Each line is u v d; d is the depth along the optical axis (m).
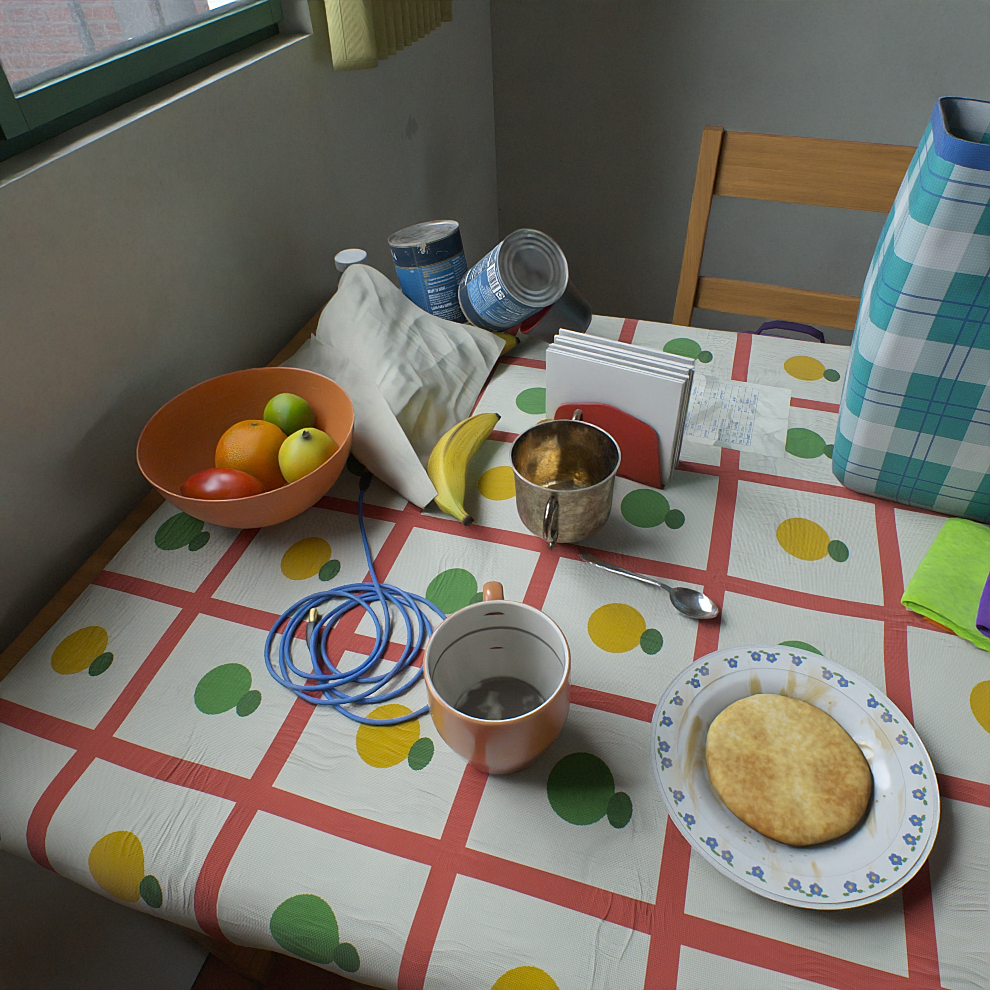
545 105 1.609
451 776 0.510
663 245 1.744
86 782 0.514
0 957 0.701
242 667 0.583
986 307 0.533
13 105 0.590
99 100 0.697
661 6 1.415
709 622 0.595
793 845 0.460
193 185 0.776
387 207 1.228
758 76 1.446
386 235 1.244
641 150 1.612
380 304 0.827
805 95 1.443
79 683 0.578
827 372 0.842
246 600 0.633
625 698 0.548
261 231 0.906
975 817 0.471
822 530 0.662
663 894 0.447
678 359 0.657
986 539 0.628
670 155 1.601
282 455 0.670
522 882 0.456
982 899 0.435
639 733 0.527
